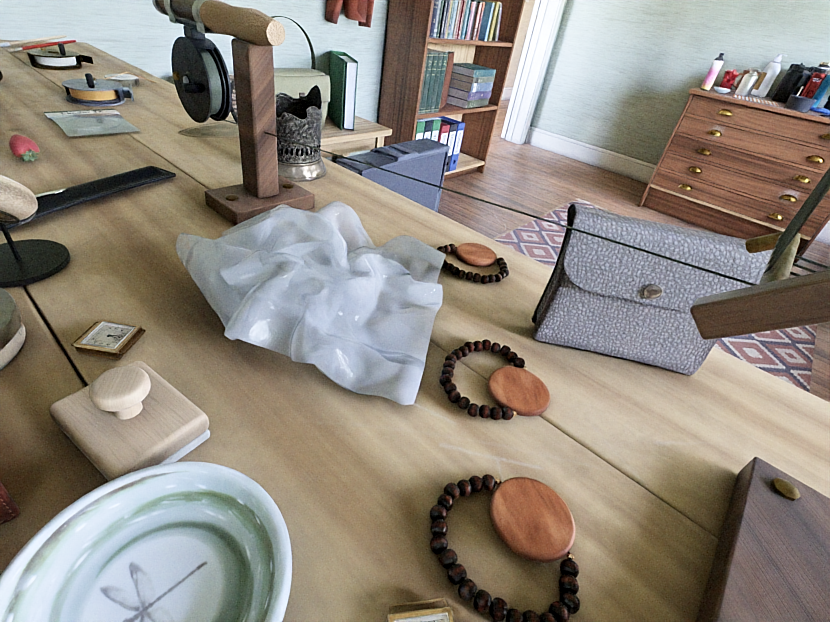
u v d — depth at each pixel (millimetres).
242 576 166
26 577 149
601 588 189
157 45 1693
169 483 183
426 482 219
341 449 228
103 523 171
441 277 382
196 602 158
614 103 3690
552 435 255
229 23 355
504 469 231
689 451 258
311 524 195
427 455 232
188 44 413
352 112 2163
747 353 1849
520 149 4096
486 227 2557
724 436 272
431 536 198
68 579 157
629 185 3616
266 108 385
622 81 3594
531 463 237
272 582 158
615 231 263
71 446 210
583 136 3952
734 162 2745
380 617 170
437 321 329
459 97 2865
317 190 503
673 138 2918
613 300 292
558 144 4113
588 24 3613
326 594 174
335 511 201
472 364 295
